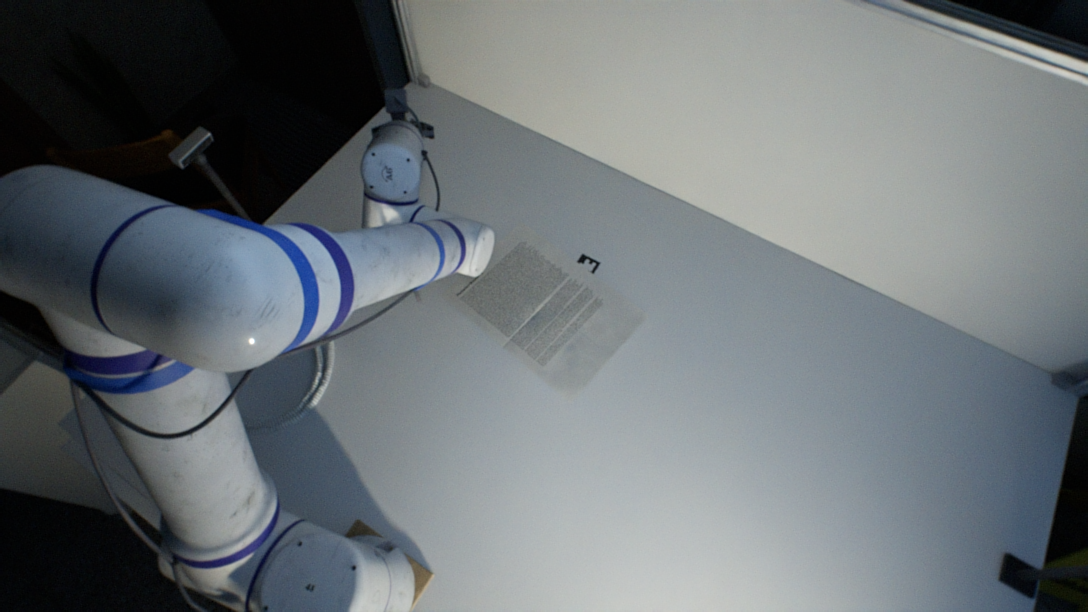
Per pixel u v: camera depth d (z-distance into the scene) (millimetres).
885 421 1260
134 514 2050
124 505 2009
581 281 1427
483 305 1398
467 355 1339
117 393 588
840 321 1372
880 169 1149
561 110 1528
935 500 1183
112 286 470
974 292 1253
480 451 1236
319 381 1302
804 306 1391
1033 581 1102
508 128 1664
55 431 1641
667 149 1426
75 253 477
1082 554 1693
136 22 2511
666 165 1471
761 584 1114
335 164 1607
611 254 1463
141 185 2135
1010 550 1138
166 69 2721
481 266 1062
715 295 1407
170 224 490
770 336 1355
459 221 1015
